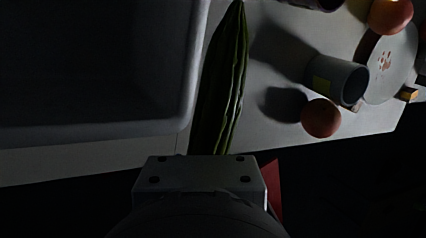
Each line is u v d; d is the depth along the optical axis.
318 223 2.978
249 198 0.177
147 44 0.573
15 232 1.398
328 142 2.501
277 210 0.945
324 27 0.610
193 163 0.210
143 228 0.106
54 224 1.486
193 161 0.213
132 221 0.116
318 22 0.596
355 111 0.735
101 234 1.658
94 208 1.571
